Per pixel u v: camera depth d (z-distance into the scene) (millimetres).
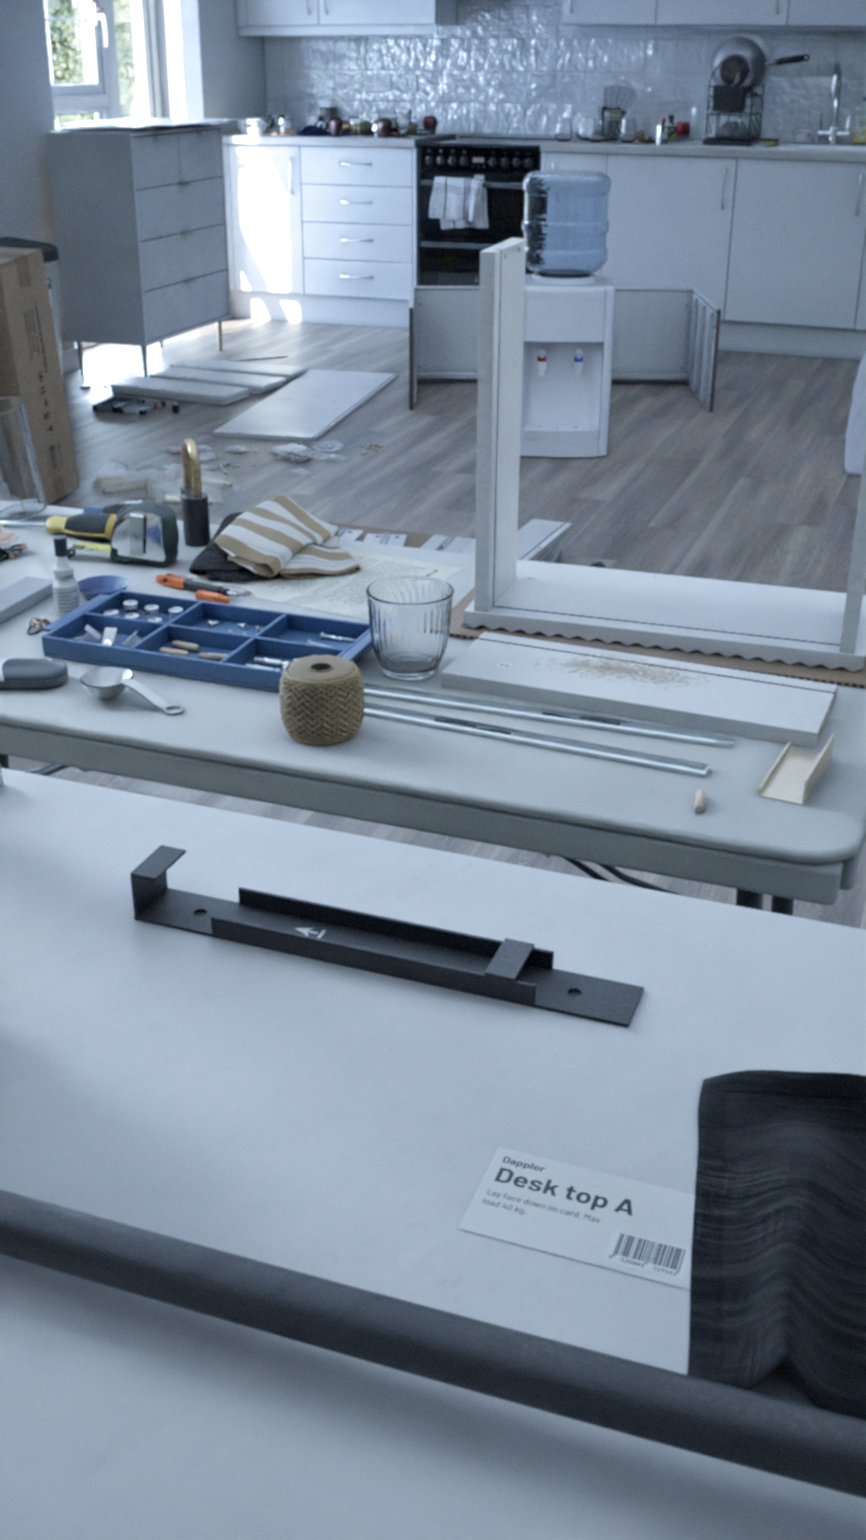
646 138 7178
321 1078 641
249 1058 653
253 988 702
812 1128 602
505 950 707
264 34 7332
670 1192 576
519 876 797
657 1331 513
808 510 4549
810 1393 478
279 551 1660
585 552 4158
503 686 1369
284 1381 494
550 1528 443
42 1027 673
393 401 5927
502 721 1324
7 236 5939
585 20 6760
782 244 6622
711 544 4230
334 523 4388
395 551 1767
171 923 750
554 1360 463
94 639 1488
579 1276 537
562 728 1310
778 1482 458
